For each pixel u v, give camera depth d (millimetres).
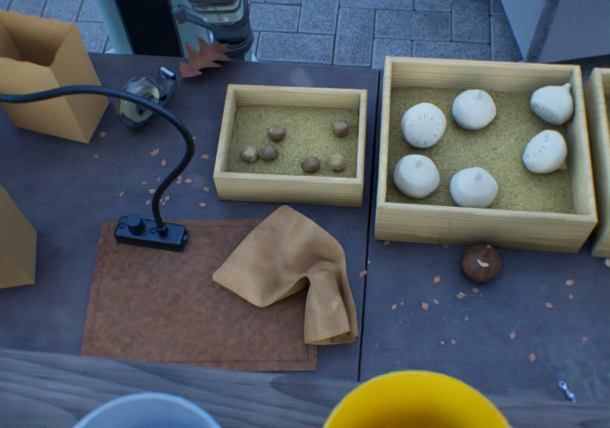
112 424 478
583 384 853
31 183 1015
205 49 1105
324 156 984
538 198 933
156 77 1099
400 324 897
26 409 619
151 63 1113
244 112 1028
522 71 985
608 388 850
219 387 623
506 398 610
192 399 619
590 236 941
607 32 1869
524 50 1932
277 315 904
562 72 979
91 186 1009
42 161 1032
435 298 912
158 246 944
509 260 933
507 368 866
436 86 1028
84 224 980
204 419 455
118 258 949
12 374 635
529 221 875
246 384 623
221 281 913
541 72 983
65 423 612
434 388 439
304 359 875
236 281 906
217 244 955
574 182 936
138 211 987
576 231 885
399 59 991
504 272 925
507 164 959
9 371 636
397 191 948
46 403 621
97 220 983
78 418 614
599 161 925
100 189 1006
